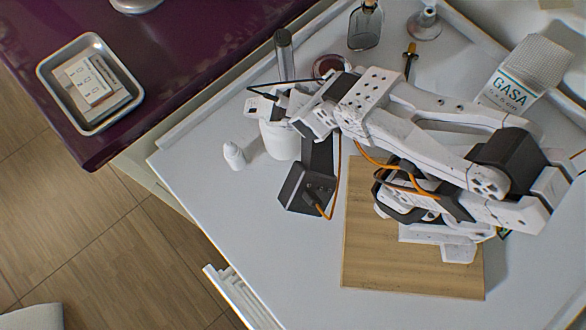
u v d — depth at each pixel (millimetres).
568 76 537
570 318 448
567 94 557
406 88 314
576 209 507
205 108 547
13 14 570
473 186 266
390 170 449
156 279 1324
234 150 487
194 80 527
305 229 509
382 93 312
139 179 607
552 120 547
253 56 580
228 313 1283
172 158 546
